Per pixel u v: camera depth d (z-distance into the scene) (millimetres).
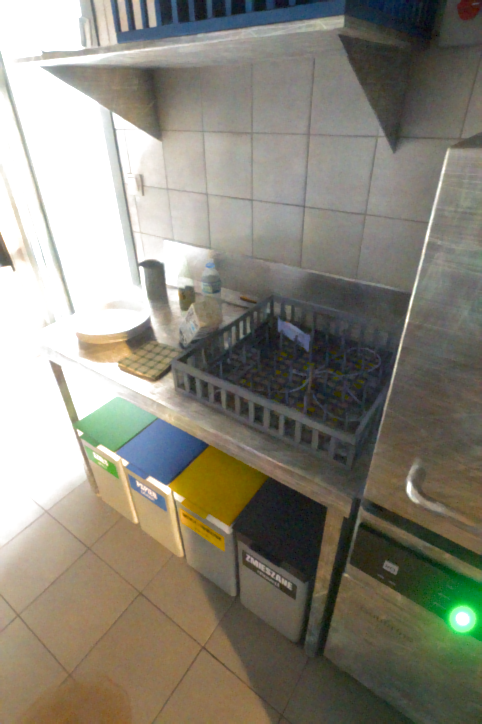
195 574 1506
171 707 1179
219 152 1353
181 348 1243
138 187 1637
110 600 1435
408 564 750
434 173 1018
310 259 1343
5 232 2397
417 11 793
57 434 2154
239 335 1238
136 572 1517
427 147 1000
